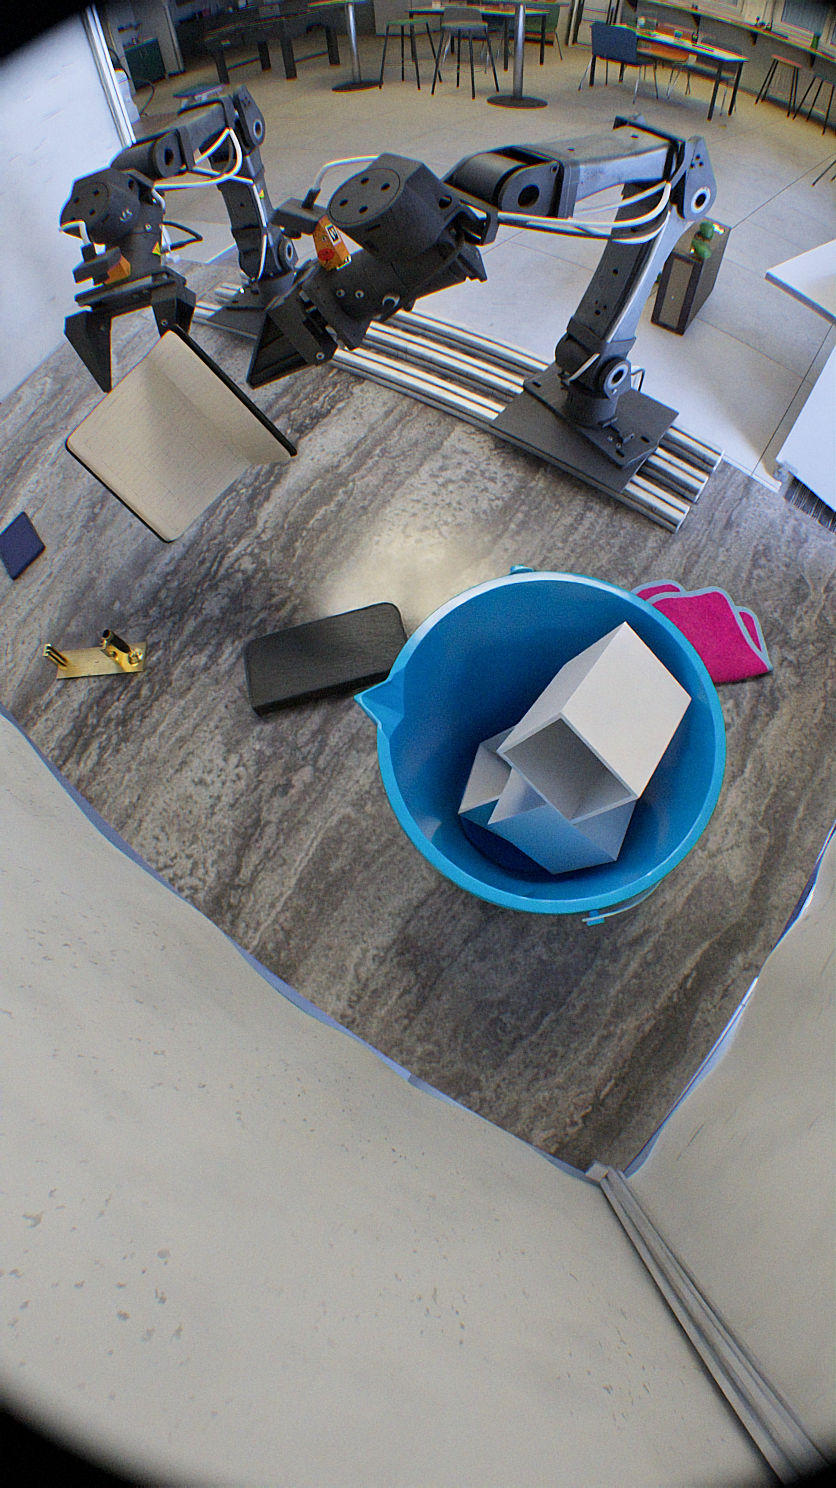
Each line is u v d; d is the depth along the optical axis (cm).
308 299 39.4
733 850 66.8
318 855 67.3
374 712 45.9
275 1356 12.3
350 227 31.5
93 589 77.0
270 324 42.7
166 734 71.1
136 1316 10.3
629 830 55.7
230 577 76.7
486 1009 62.7
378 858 67.2
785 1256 26.2
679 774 49.7
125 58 357.5
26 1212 11.4
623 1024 61.9
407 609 75.0
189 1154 22.2
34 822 49.4
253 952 64.3
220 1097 30.4
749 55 306.5
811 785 68.7
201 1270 14.8
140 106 381.8
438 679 52.5
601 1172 55.4
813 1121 36.3
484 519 78.4
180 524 62.6
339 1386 12.0
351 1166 32.7
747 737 70.4
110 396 51.6
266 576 76.6
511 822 51.5
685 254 159.7
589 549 77.2
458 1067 60.9
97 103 53.7
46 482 83.5
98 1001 31.0
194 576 77.0
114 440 54.4
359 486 80.2
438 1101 58.9
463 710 60.0
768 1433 11.7
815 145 309.4
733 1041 59.8
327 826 68.1
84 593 76.9
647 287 56.5
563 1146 58.1
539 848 52.9
